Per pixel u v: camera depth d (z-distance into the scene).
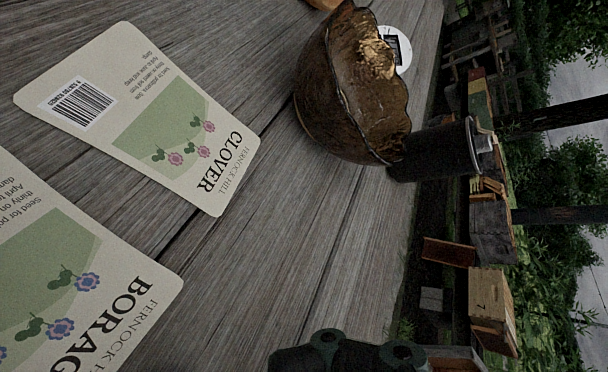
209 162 0.167
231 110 0.191
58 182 0.115
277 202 0.212
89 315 0.113
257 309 0.182
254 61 0.217
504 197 2.533
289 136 0.236
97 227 0.121
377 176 0.360
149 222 0.139
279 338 0.192
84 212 0.120
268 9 0.240
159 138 0.146
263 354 0.180
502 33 4.839
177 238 0.152
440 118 3.216
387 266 0.341
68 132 0.118
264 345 0.182
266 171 0.208
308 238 0.233
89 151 0.125
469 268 2.167
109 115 0.130
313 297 0.226
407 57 0.363
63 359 0.105
